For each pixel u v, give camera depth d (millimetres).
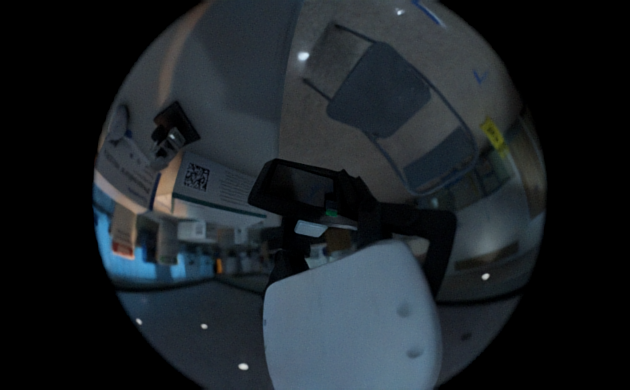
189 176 152
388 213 70
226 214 209
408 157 1647
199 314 2516
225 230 3704
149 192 128
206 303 3824
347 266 55
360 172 1854
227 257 13803
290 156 1328
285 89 697
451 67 403
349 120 506
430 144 1396
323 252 3865
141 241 2065
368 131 574
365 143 1313
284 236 113
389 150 1464
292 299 59
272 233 3878
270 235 3915
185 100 85
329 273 58
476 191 1771
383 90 376
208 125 134
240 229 512
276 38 67
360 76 328
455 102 726
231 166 225
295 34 371
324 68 600
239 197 228
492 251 1272
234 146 185
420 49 380
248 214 233
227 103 118
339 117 487
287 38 71
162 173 166
